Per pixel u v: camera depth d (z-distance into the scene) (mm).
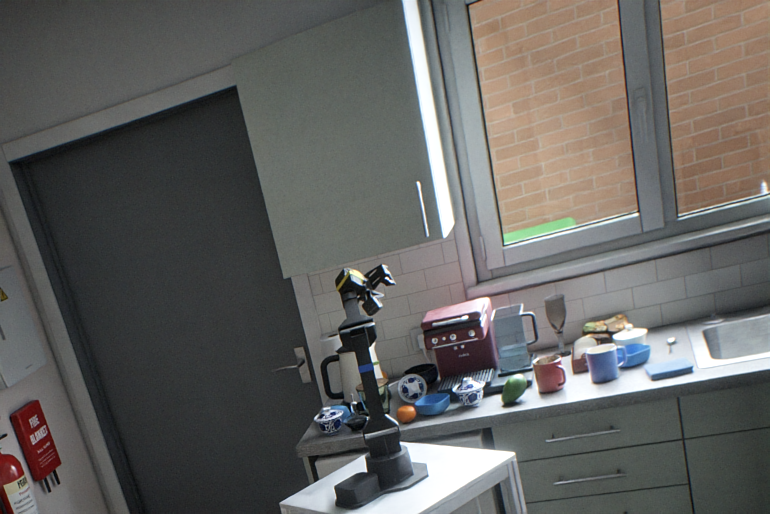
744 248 3208
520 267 3495
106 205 3946
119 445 4371
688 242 3220
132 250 3989
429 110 3171
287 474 4183
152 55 3554
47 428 4002
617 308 3392
